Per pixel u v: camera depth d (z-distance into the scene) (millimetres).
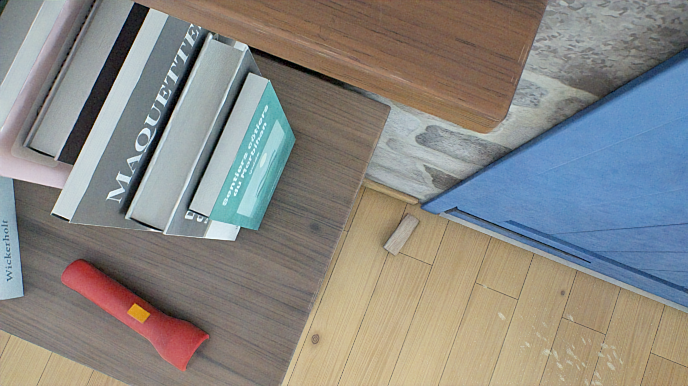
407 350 1218
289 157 532
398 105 587
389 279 1241
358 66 131
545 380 1206
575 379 1206
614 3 275
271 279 514
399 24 131
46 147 308
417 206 1266
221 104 331
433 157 761
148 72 291
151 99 306
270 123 398
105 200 300
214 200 336
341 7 132
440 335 1222
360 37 131
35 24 297
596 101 391
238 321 509
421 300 1234
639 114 358
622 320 1224
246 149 359
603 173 541
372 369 1212
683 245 728
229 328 508
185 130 332
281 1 132
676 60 288
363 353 1217
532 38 131
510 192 786
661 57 305
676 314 1225
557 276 1240
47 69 305
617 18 286
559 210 775
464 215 1178
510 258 1247
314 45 131
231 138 342
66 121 310
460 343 1219
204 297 512
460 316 1228
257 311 510
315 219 523
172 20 294
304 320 509
